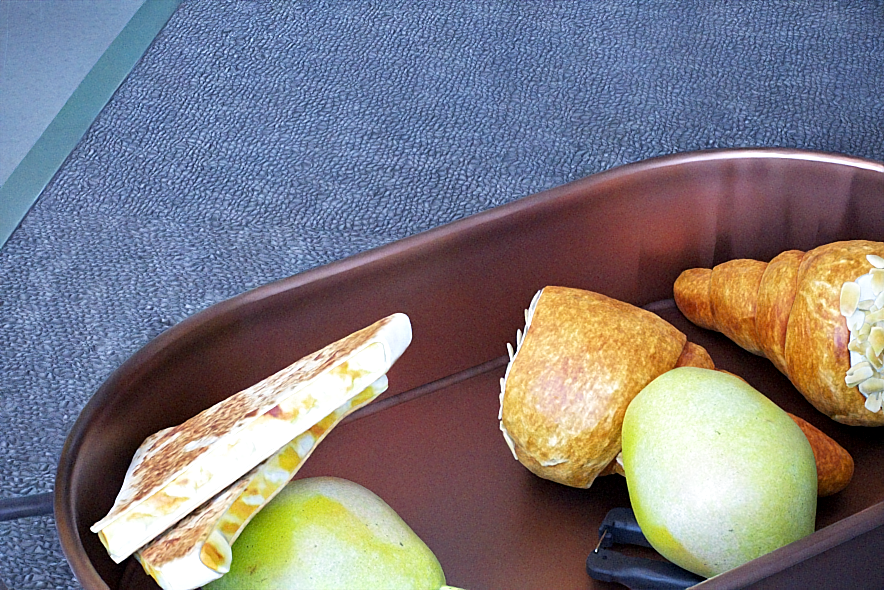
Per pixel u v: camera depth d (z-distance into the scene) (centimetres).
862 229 86.0
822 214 86.5
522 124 103.6
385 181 99.8
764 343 81.2
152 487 66.6
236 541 69.4
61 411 85.8
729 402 70.4
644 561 73.8
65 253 96.3
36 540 78.9
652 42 110.2
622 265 87.4
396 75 108.9
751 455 69.0
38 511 70.4
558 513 78.1
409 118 104.9
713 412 70.0
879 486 78.0
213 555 63.3
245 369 80.4
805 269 79.6
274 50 112.4
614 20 112.7
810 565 66.5
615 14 113.3
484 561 76.1
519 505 78.7
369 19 114.8
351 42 112.5
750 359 85.5
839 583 67.9
